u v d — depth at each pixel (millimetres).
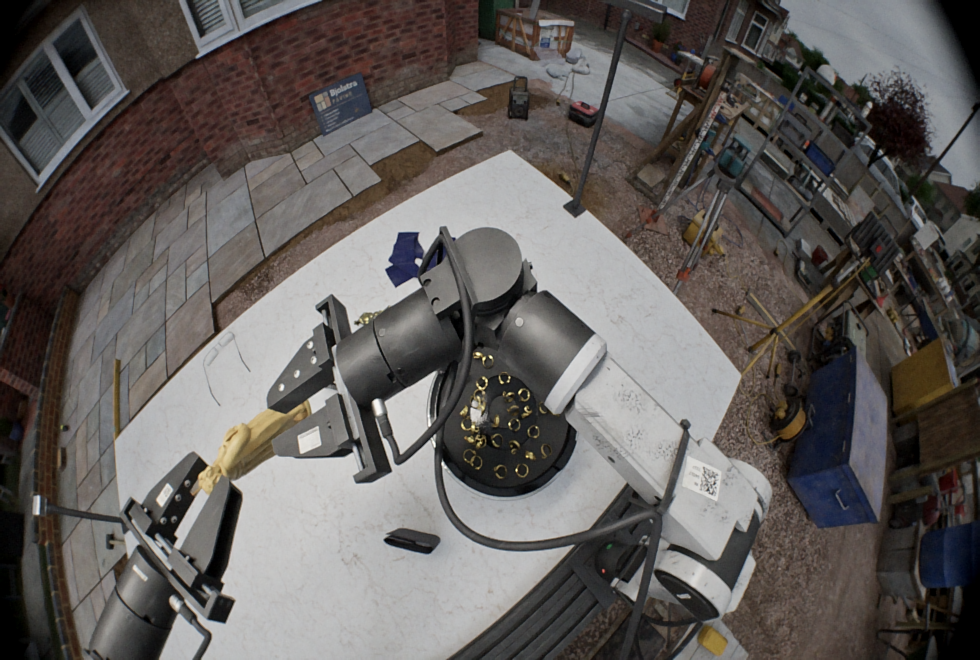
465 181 954
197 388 605
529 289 202
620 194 2393
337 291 749
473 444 456
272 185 2372
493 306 191
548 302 189
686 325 725
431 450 581
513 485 437
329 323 249
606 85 560
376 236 837
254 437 215
